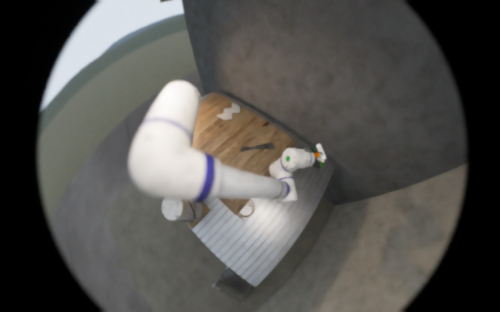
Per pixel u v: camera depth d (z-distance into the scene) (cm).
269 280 106.8
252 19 59.1
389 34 17.9
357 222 89.0
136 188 158.8
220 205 82.6
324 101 77.6
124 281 66.8
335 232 111.5
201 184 19.7
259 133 116.3
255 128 119.3
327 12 30.7
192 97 24.2
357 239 72.6
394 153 52.0
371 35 25.1
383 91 39.5
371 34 24.7
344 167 102.8
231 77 130.7
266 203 84.6
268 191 38.3
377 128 55.7
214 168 22.4
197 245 128.3
